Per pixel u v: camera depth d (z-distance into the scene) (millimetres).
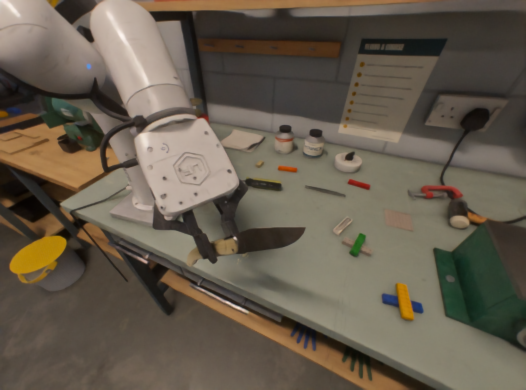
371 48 644
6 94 1347
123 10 227
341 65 702
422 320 382
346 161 721
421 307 387
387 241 510
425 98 662
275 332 951
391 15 588
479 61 573
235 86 905
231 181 265
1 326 1234
